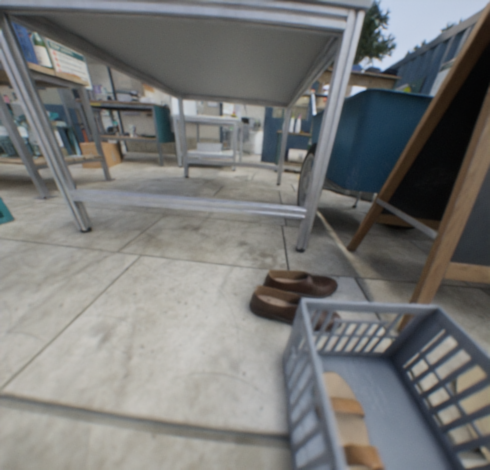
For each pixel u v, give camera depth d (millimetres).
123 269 659
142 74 1121
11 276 572
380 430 317
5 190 1303
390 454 290
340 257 864
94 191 773
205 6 465
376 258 882
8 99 3694
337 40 529
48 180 1628
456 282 756
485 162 364
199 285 628
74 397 327
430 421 324
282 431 315
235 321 516
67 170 733
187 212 1191
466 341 282
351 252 914
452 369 429
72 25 623
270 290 558
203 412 330
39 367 362
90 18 578
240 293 613
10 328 424
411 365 380
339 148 898
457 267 433
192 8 461
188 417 321
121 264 683
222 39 670
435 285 451
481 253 425
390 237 1118
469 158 371
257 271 723
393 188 659
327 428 181
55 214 1010
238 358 426
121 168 2367
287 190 1943
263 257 813
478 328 545
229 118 2367
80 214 813
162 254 766
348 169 816
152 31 642
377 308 338
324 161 659
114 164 2529
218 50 762
